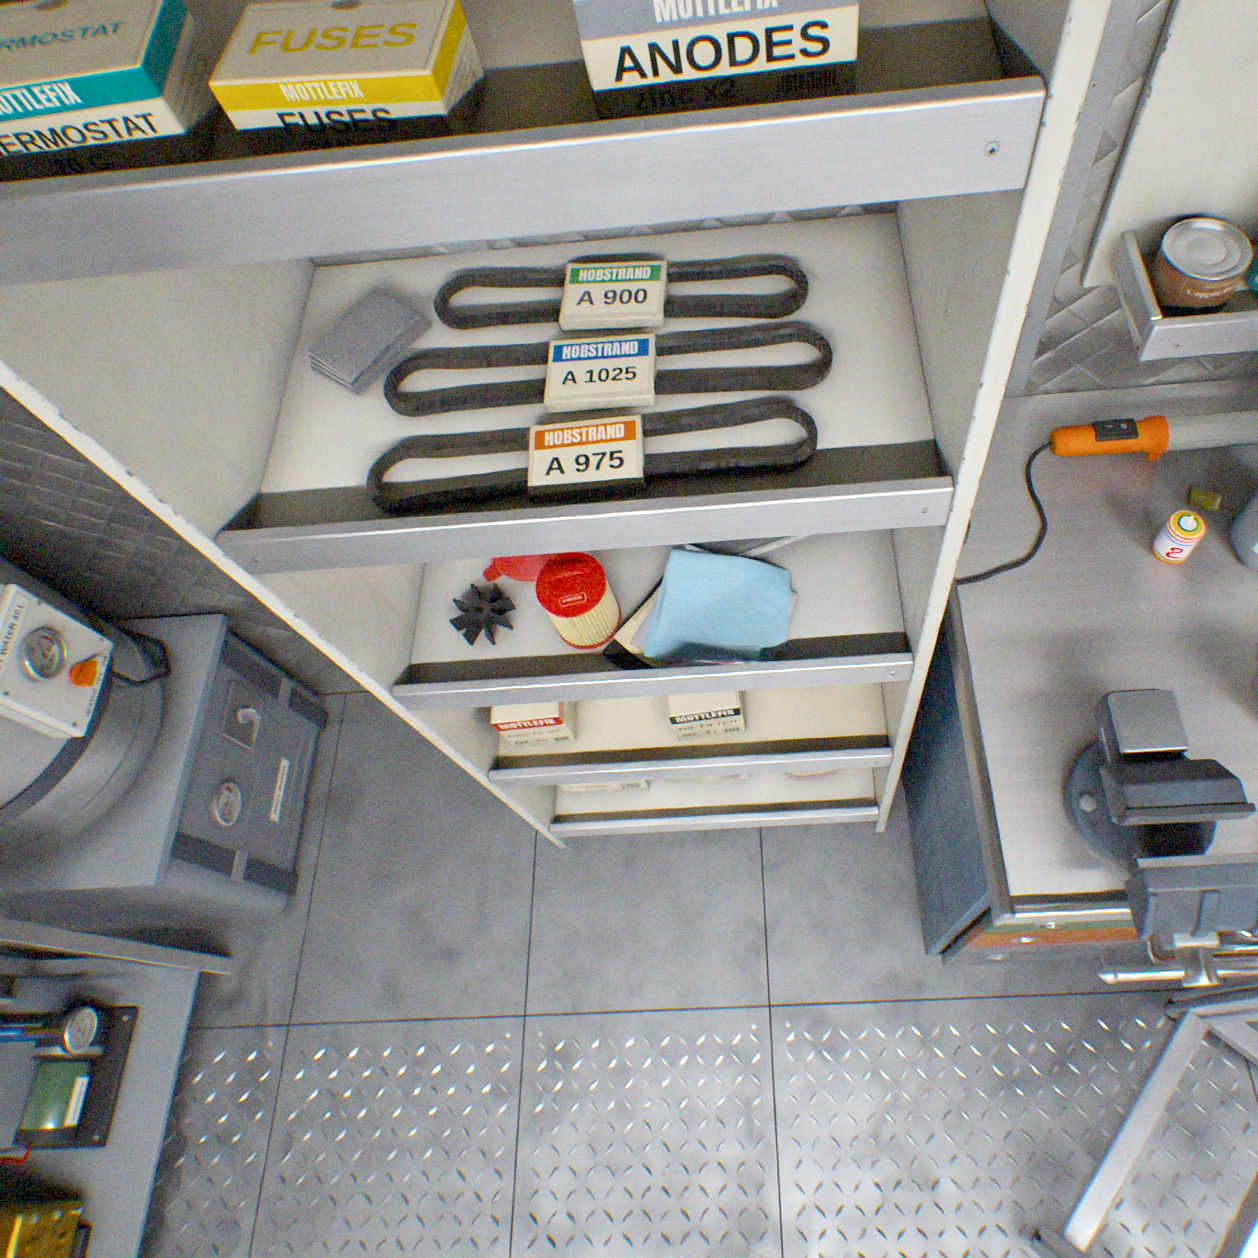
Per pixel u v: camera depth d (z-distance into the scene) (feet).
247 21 1.635
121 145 1.660
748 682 3.527
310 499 2.708
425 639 3.782
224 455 2.581
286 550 2.538
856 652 3.588
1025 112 1.435
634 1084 5.363
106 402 2.137
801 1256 4.911
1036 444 3.816
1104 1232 4.848
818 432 2.661
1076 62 1.365
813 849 5.905
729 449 2.661
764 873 5.861
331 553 2.561
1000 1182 4.989
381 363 2.896
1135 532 3.584
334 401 2.882
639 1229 5.029
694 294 2.963
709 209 1.576
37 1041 5.111
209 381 2.537
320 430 2.830
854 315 2.861
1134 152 2.840
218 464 2.550
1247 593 3.423
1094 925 3.770
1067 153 1.504
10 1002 5.456
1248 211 3.055
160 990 5.489
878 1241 4.913
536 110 1.703
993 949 4.485
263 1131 5.414
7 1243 4.500
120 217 1.549
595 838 6.060
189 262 1.639
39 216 1.542
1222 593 3.432
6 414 3.835
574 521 2.454
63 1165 5.091
